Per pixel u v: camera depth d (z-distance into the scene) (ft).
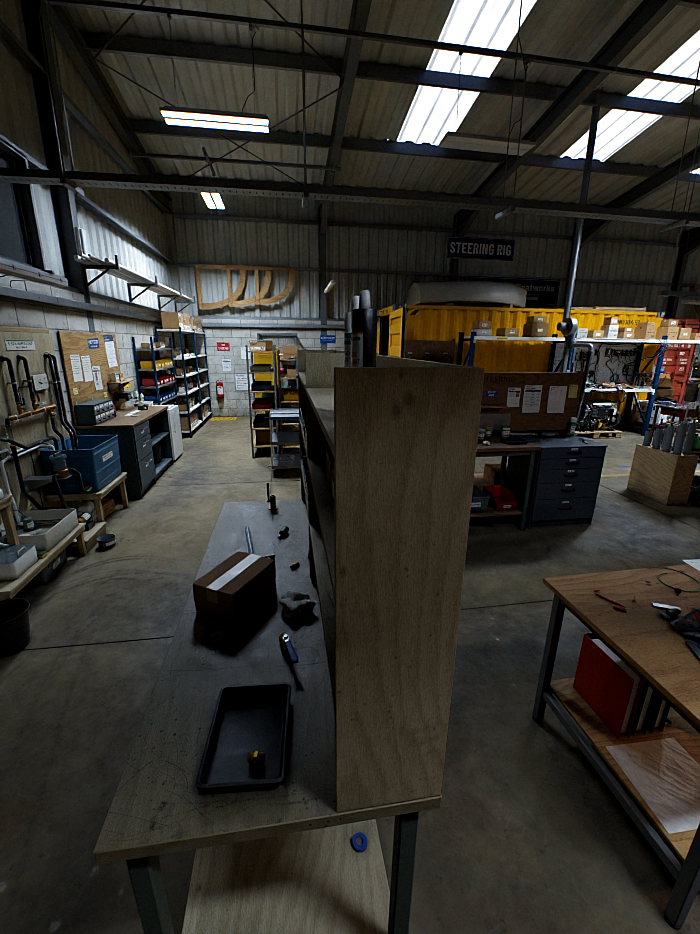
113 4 13.893
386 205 32.124
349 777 2.645
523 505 13.436
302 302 33.285
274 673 3.885
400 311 22.296
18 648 8.040
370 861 4.305
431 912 4.385
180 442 22.049
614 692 5.618
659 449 16.334
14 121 12.865
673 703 4.044
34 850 4.873
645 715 5.614
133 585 10.352
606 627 5.043
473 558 11.840
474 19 16.861
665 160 26.789
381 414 1.979
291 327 32.815
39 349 12.587
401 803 2.783
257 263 31.890
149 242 26.117
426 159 26.475
